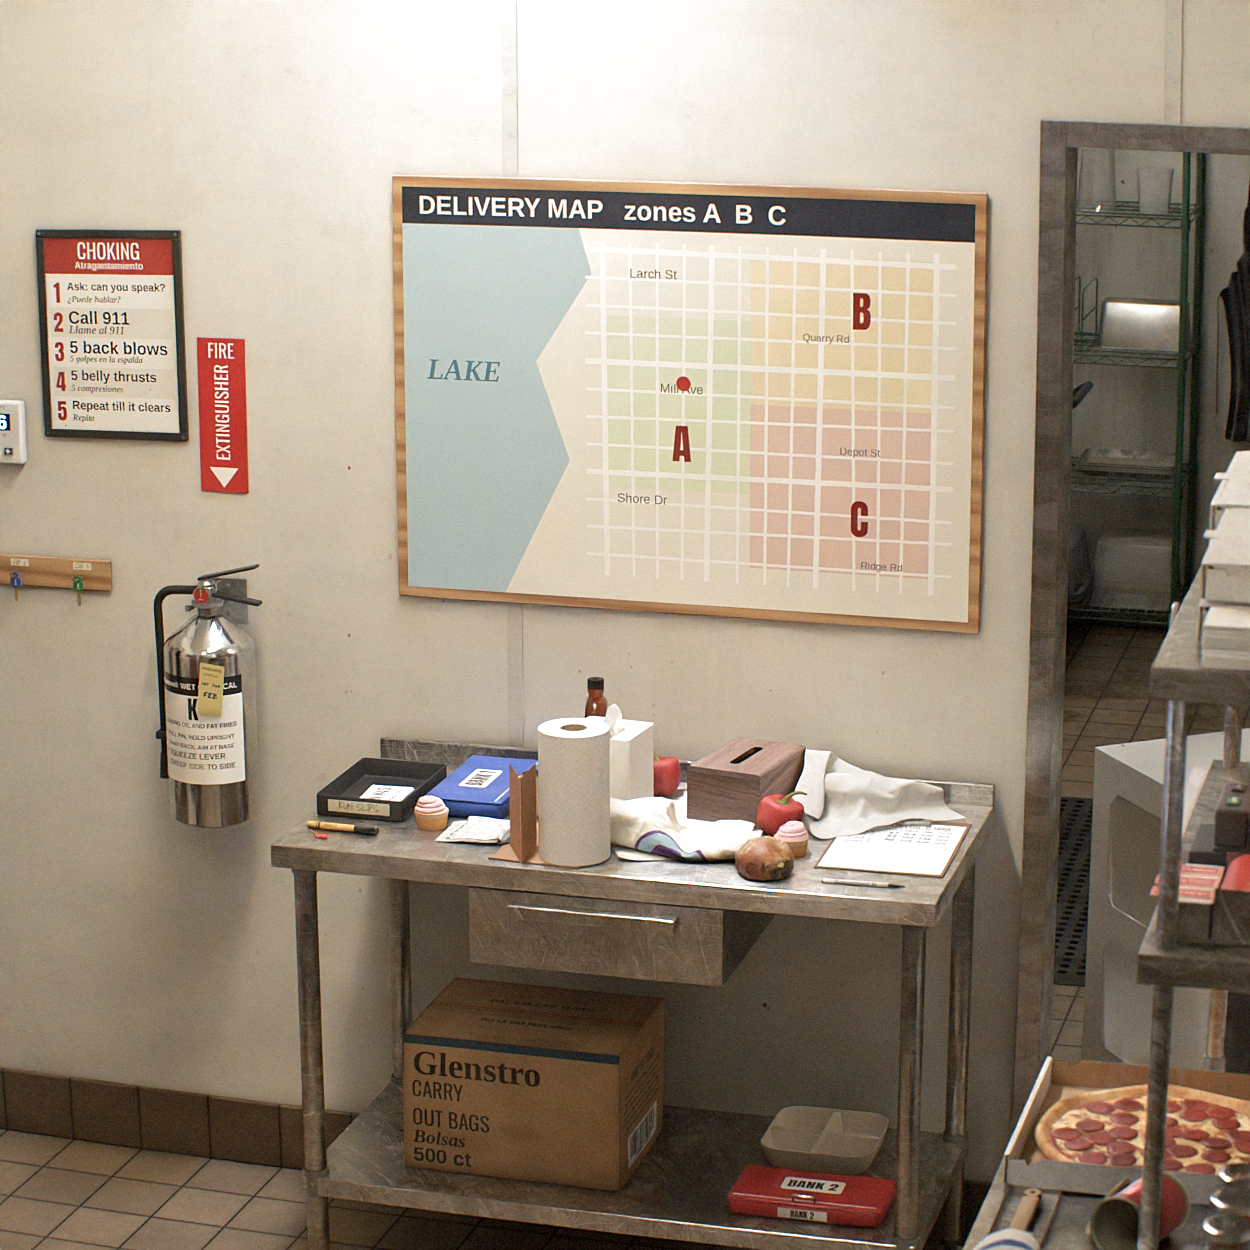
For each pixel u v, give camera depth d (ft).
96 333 20.431
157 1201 20.916
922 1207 18.847
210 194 20.006
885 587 19.325
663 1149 19.738
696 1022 20.394
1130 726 31.897
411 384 19.880
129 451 20.581
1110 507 35.604
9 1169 21.385
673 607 19.739
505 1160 19.279
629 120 19.132
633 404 19.503
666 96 19.033
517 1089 19.141
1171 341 33.920
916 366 18.950
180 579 20.690
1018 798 19.440
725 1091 20.451
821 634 19.552
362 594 20.350
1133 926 21.251
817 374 19.134
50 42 20.072
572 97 19.198
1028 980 19.648
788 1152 19.341
